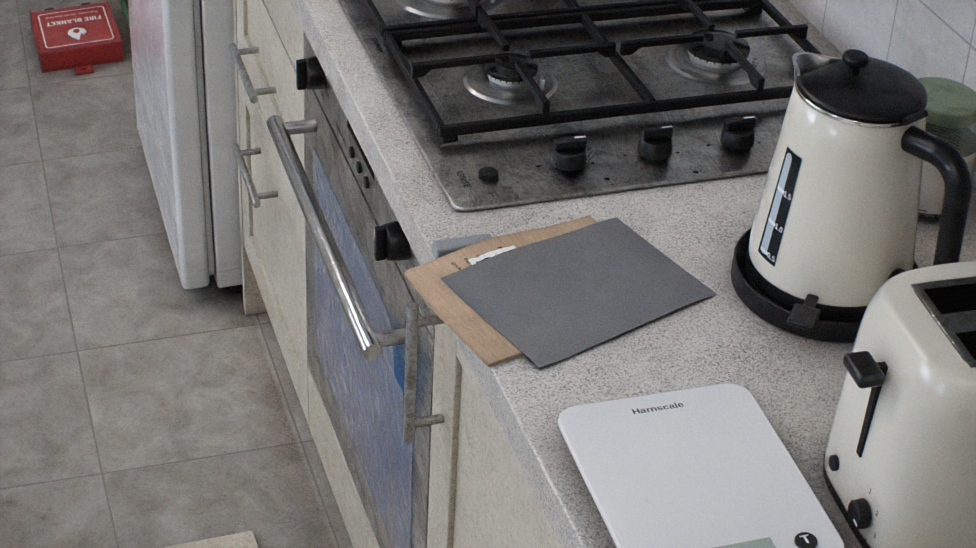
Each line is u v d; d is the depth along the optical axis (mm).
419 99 1787
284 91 2372
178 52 2702
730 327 1514
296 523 2574
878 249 1467
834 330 1493
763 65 1917
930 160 1400
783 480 1305
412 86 1807
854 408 1271
